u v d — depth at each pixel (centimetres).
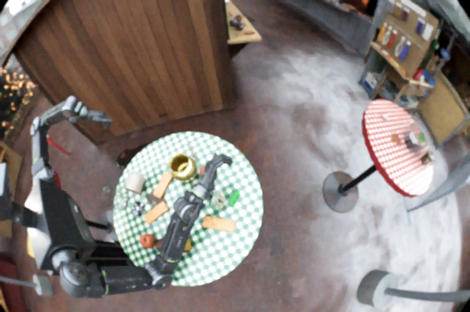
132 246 61.9
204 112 224.4
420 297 36.2
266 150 195.6
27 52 53.5
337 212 156.8
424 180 59.2
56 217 30.5
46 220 25.2
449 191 68.5
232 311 122.4
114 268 37.1
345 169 176.3
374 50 169.6
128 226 66.1
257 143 200.4
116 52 118.2
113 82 146.9
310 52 285.4
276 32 331.8
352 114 210.0
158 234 64.3
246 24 164.5
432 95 149.3
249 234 62.3
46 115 42.2
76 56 99.9
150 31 112.4
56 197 36.3
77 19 68.1
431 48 95.7
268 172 184.0
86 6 62.5
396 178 63.7
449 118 117.8
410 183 60.8
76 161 217.1
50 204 31.0
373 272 112.8
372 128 78.1
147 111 199.8
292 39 313.0
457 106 89.6
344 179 168.6
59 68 98.7
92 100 155.8
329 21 337.9
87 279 25.4
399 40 110.7
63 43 79.1
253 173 73.1
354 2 263.1
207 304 127.2
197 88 186.6
